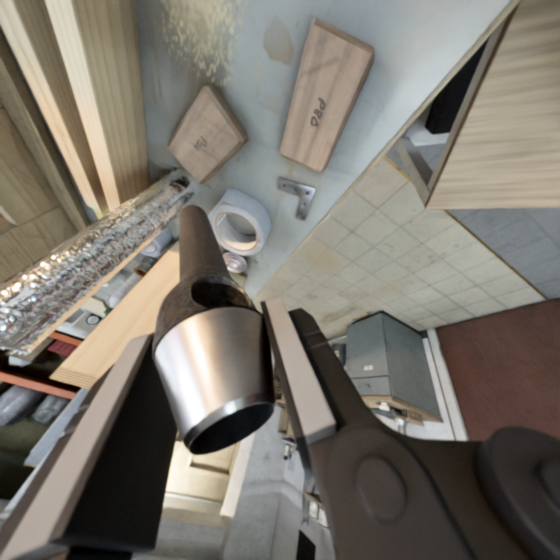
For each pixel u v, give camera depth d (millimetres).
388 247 1261
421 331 1911
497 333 1413
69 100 224
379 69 188
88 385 271
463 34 162
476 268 1226
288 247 398
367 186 1005
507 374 1274
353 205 1100
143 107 260
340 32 161
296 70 201
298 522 2110
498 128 324
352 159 251
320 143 223
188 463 3442
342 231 1250
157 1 188
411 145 650
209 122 233
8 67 252
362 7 164
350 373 1715
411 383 1474
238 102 233
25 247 414
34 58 186
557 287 1194
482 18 155
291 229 361
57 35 169
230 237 380
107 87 206
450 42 167
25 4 165
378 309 1812
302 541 1954
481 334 1491
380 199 1039
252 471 2508
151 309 355
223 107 224
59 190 404
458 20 158
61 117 225
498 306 1429
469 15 155
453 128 363
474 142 344
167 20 196
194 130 244
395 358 1525
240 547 2142
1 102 285
